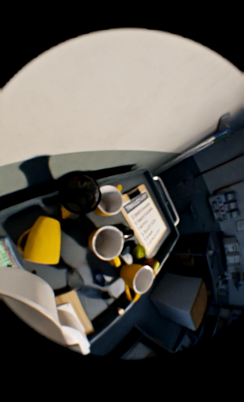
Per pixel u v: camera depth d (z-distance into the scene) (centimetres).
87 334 14.5
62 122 13.3
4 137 8.1
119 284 29.7
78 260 25.6
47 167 21.8
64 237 25.6
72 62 5.5
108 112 16.3
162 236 52.4
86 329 15.4
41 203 23.8
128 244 37.0
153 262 35.5
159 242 49.4
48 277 18.6
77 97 10.5
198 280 114.2
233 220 122.8
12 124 7.6
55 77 6.2
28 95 6.1
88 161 31.1
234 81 11.7
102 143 25.7
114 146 30.2
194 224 178.3
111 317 21.1
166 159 89.9
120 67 8.4
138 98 15.4
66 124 14.2
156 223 51.7
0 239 13.6
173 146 58.1
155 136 35.4
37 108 8.4
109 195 33.9
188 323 75.5
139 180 55.4
